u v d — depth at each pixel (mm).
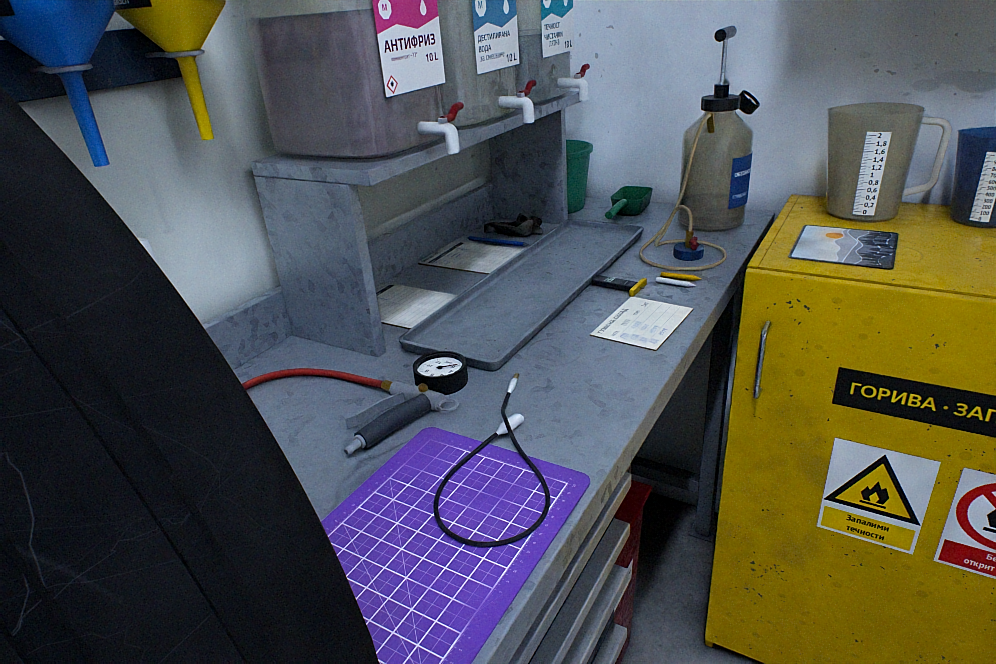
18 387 159
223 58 888
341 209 866
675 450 1844
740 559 1309
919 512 1074
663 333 956
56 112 725
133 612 163
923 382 983
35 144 196
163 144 837
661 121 1468
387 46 796
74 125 744
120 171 797
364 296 917
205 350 205
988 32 1119
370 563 604
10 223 174
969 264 1001
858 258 1048
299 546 206
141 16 689
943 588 1111
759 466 1193
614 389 839
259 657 191
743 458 1203
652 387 836
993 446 971
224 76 894
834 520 1161
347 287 927
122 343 180
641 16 1394
